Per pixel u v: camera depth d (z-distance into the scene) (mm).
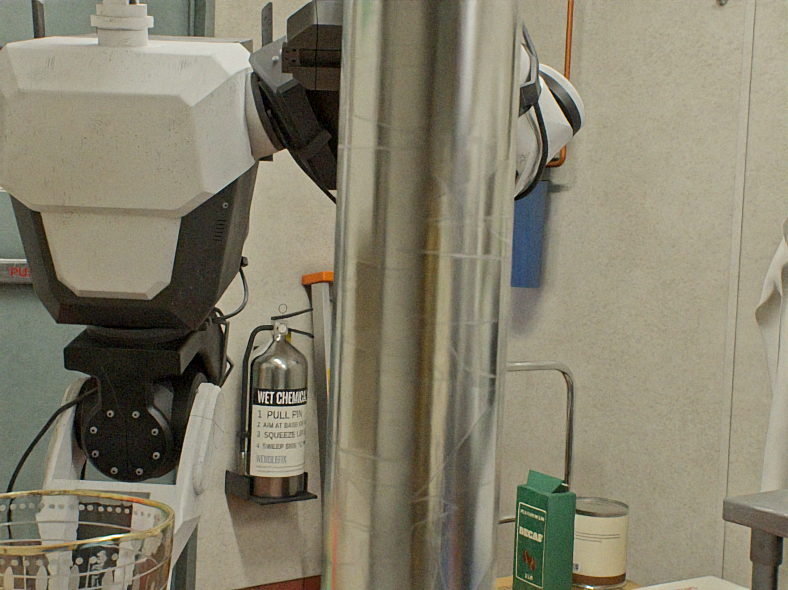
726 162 2616
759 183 2544
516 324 3194
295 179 3222
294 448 3056
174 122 1097
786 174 2488
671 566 2741
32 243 1175
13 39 2794
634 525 2837
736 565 2589
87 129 1104
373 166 149
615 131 2895
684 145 2715
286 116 1130
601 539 2507
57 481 1206
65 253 1152
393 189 147
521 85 886
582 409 2984
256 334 3055
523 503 2451
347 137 153
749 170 2565
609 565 2514
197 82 1100
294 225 3230
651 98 2799
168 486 1200
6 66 1116
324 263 3300
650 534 2795
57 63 1112
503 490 3236
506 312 158
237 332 3142
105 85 1097
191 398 1260
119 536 323
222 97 1113
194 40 1268
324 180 1187
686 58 2712
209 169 1115
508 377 3221
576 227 3005
